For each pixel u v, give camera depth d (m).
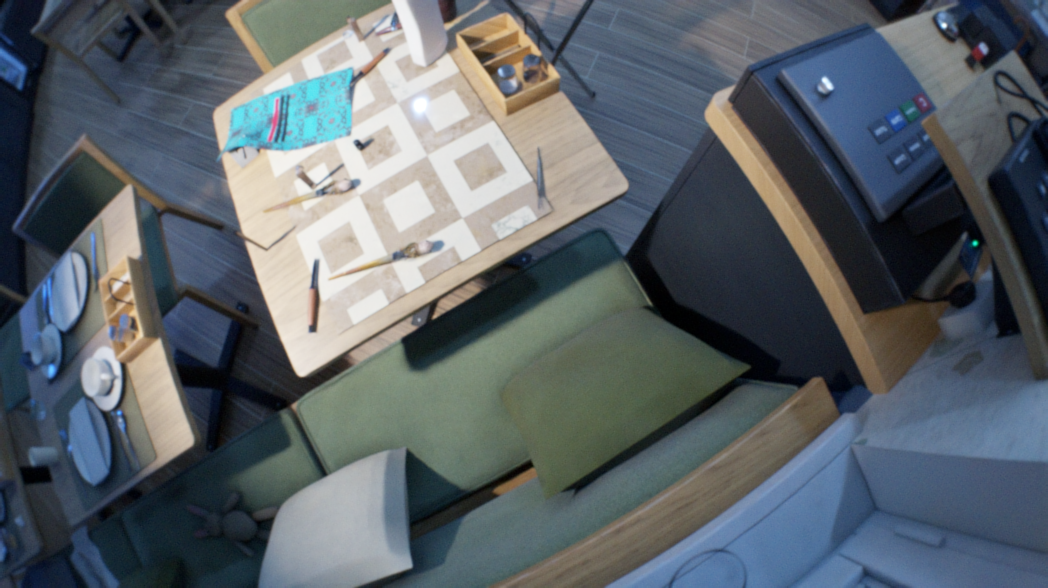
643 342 0.847
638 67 1.746
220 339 1.519
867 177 0.463
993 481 0.248
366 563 0.669
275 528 0.816
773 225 0.642
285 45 1.027
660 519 0.543
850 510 0.468
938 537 0.299
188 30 1.843
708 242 0.868
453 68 0.886
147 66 1.804
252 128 0.848
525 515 0.776
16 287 1.416
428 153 0.847
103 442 0.712
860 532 0.424
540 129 0.863
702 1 1.840
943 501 0.327
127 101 1.759
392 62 0.890
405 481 0.932
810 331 0.677
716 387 0.730
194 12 1.874
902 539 0.352
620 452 0.710
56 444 0.708
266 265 0.806
